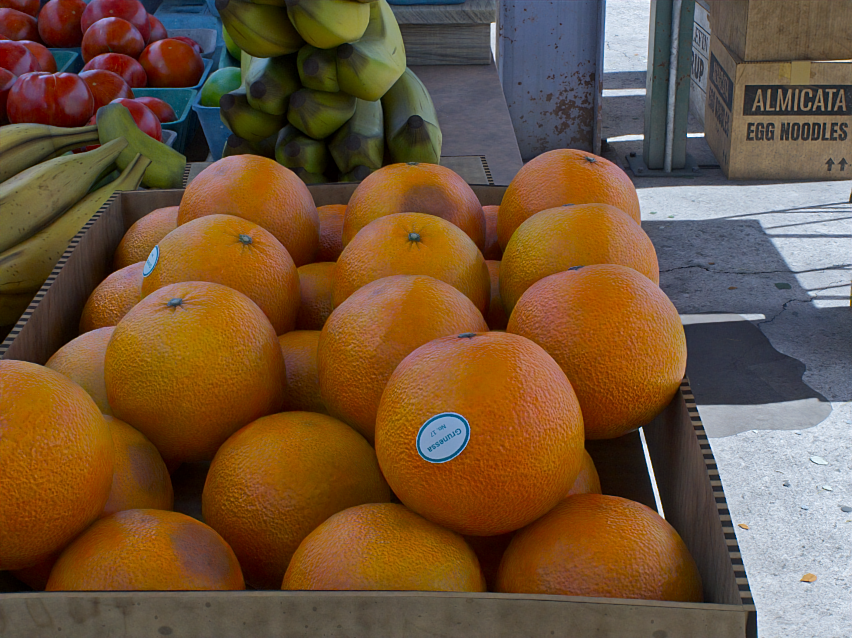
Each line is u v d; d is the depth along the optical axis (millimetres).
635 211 793
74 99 1460
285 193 795
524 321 633
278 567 599
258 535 595
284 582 552
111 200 884
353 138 1025
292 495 594
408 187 786
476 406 533
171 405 622
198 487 720
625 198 786
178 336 622
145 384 623
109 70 1675
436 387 539
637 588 531
